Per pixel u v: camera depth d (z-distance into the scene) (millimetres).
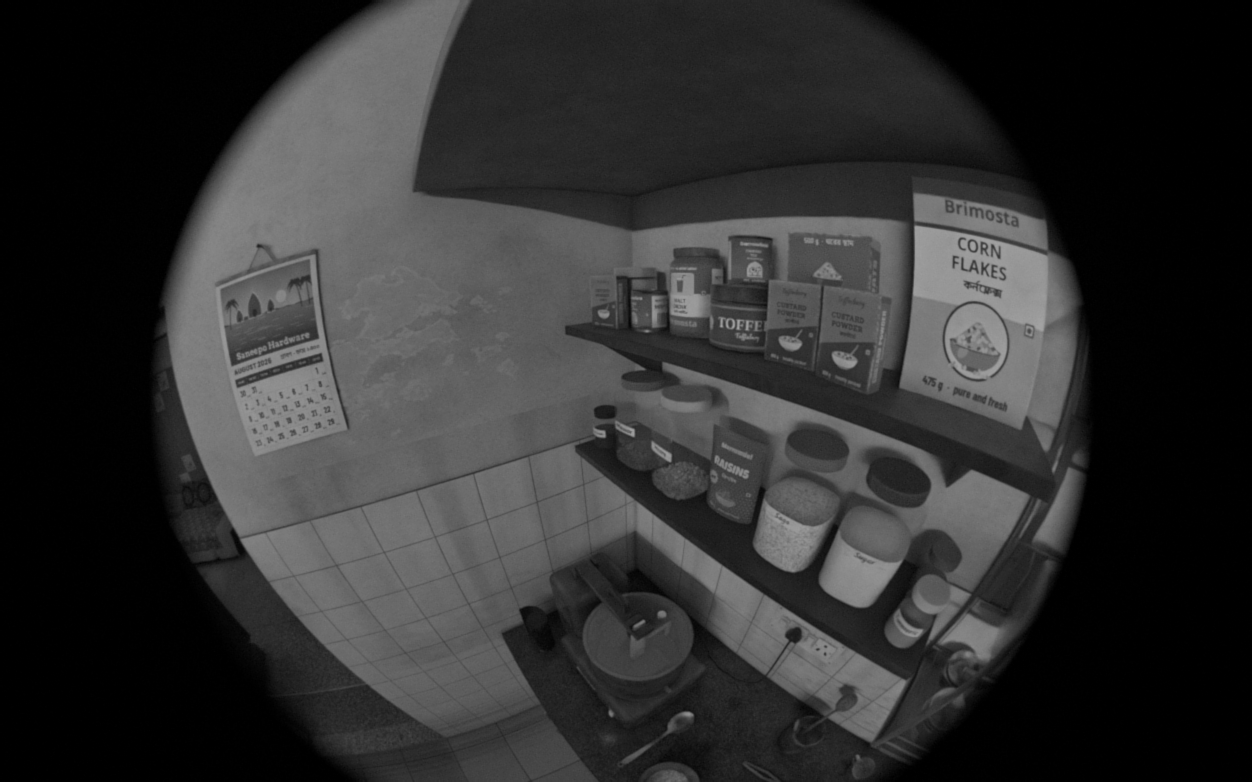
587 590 825
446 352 663
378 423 607
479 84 206
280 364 437
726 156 450
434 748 850
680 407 611
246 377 387
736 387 698
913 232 327
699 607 970
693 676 712
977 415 247
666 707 698
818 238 382
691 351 507
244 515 409
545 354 805
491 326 707
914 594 274
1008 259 174
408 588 718
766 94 232
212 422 339
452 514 757
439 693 856
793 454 431
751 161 458
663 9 121
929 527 382
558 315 795
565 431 902
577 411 906
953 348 267
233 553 1487
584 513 1017
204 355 303
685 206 673
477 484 780
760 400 653
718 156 454
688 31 146
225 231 268
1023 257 155
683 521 607
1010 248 167
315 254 428
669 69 209
